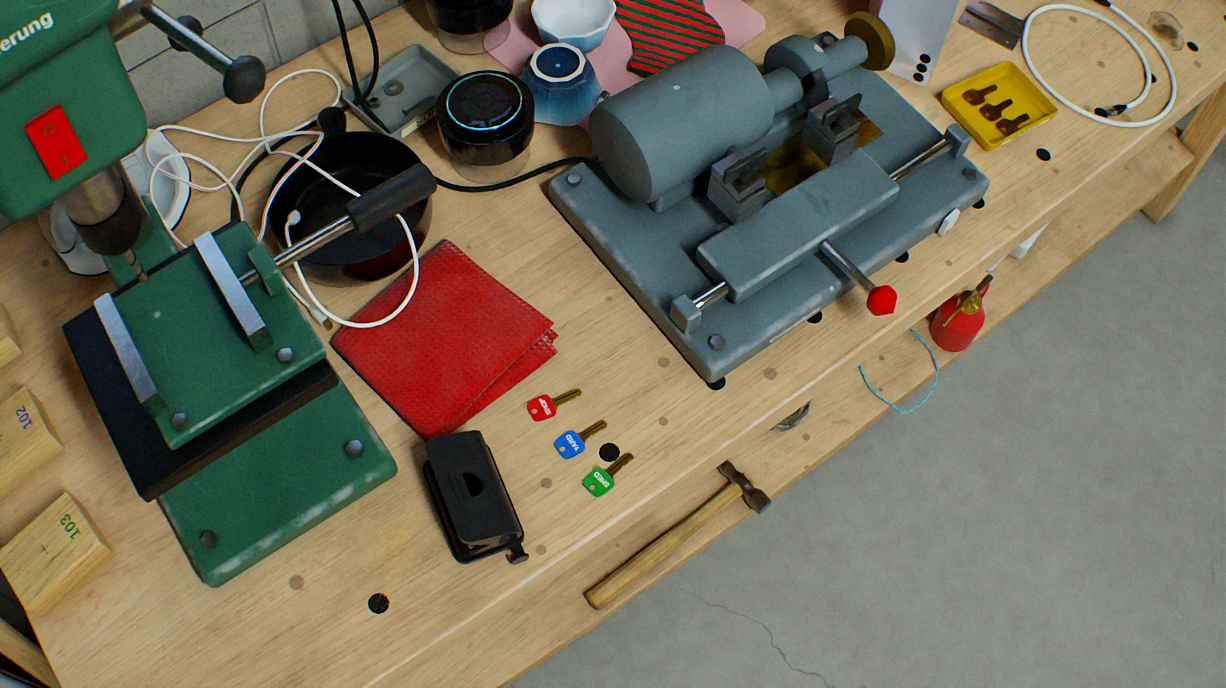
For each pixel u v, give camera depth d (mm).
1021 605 1781
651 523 1583
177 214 990
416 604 860
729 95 948
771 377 975
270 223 967
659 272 983
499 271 1018
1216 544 1839
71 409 928
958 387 1988
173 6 978
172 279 757
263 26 1082
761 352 987
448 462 870
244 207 1045
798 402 992
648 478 923
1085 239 1870
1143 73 1197
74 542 827
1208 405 1988
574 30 1155
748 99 956
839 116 965
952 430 1944
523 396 956
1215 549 1834
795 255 963
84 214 562
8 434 871
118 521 878
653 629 1748
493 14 1100
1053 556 1827
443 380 948
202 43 511
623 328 993
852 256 1000
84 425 921
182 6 986
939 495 1881
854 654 1736
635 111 924
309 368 739
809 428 1667
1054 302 2091
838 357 987
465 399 940
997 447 1930
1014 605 1781
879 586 1795
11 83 434
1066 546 1837
